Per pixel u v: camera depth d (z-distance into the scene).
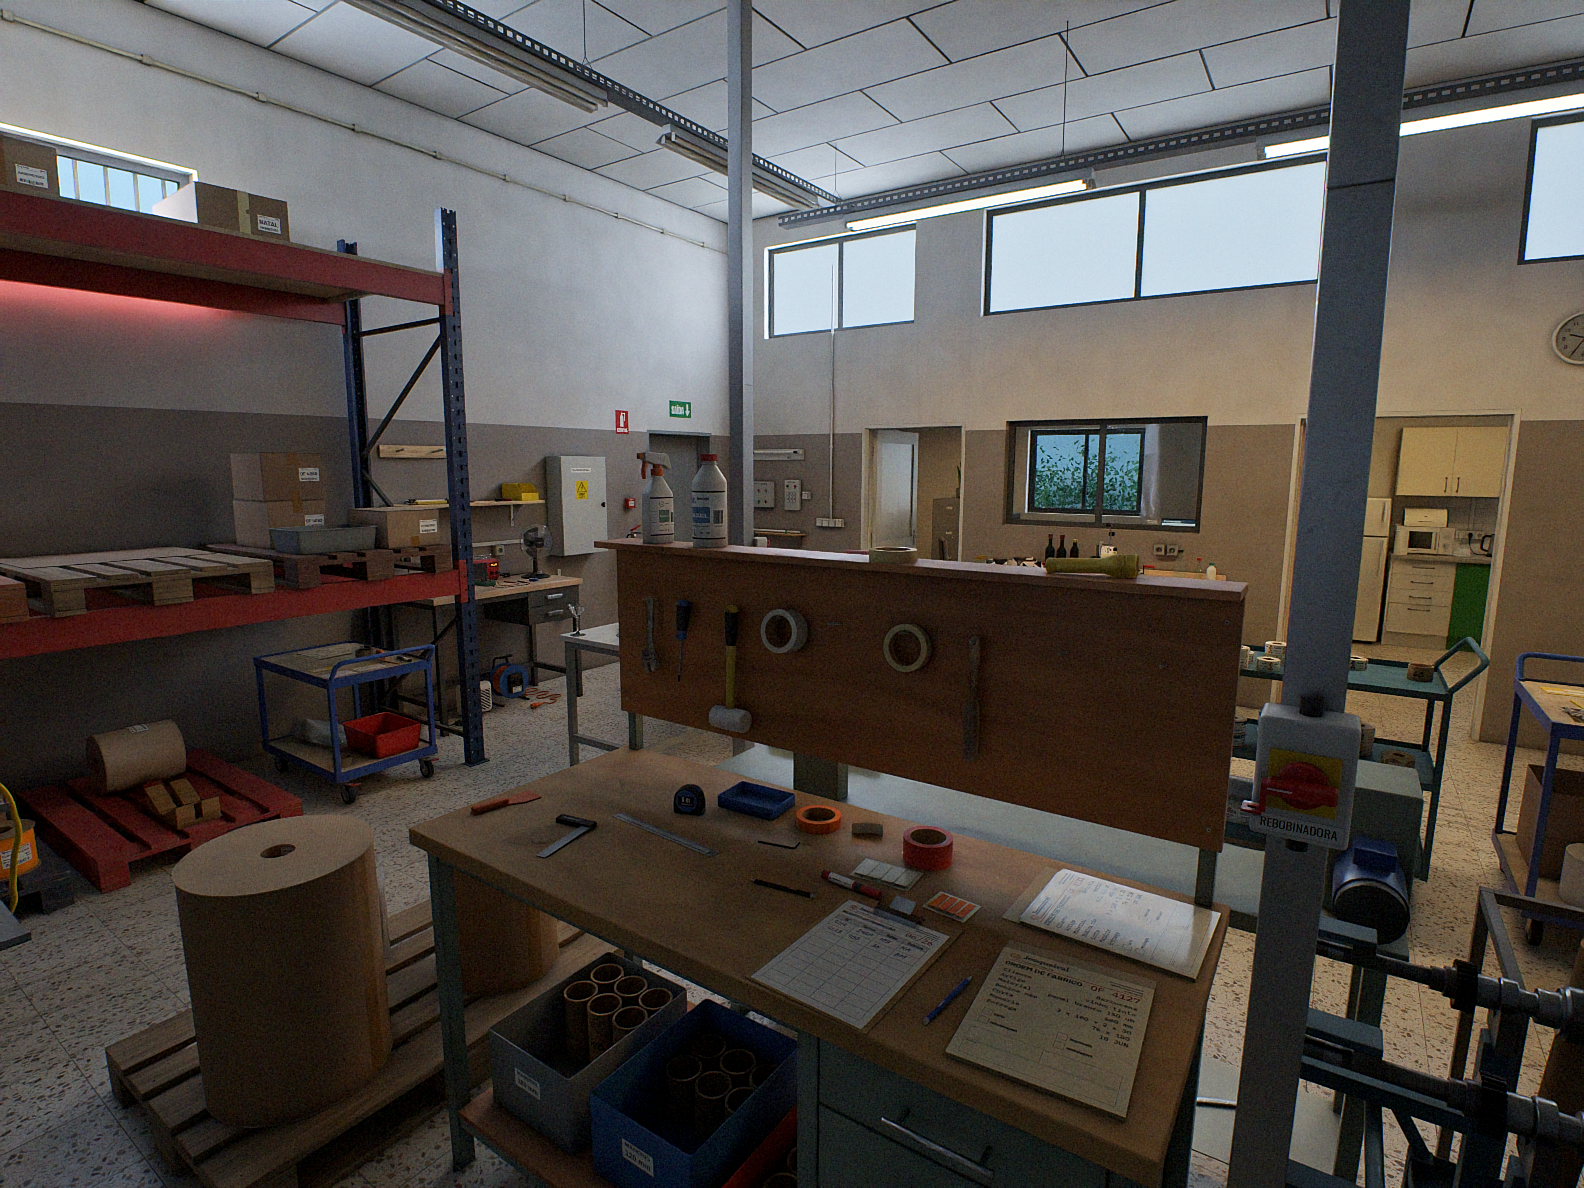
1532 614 4.868
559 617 5.857
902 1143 1.192
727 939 1.410
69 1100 2.143
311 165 4.740
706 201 7.205
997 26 4.288
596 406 6.728
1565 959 2.790
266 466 4.098
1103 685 1.556
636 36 4.406
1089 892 1.553
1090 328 6.137
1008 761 1.685
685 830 1.836
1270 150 3.751
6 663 3.804
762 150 6.033
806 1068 1.280
